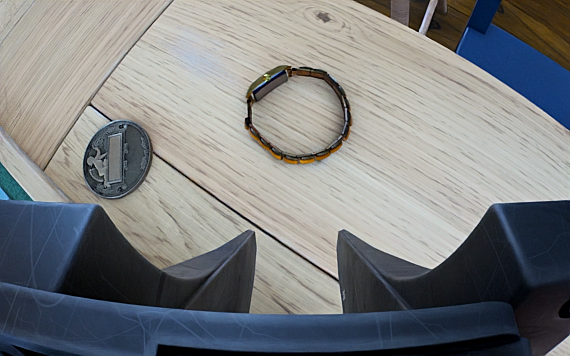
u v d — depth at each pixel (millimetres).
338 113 211
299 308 186
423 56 214
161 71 235
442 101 205
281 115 215
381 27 223
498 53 528
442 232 186
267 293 190
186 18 244
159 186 214
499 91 202
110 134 224
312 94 216
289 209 200
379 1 1110
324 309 184
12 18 287
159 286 53
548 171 185
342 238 132
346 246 122
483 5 490
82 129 233
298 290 189
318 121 211
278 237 198
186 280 66
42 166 231
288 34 229
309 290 188
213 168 212
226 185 208
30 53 265
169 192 212
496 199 186
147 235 207
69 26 264
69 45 257
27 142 238
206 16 242
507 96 200
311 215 198
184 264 90
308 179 203
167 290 56
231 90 224
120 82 238
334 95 214
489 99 201
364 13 227
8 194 219
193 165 214
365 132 206
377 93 211
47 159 232
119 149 220
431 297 52
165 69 235
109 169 217
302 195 201
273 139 212
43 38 267
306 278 190
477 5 498
